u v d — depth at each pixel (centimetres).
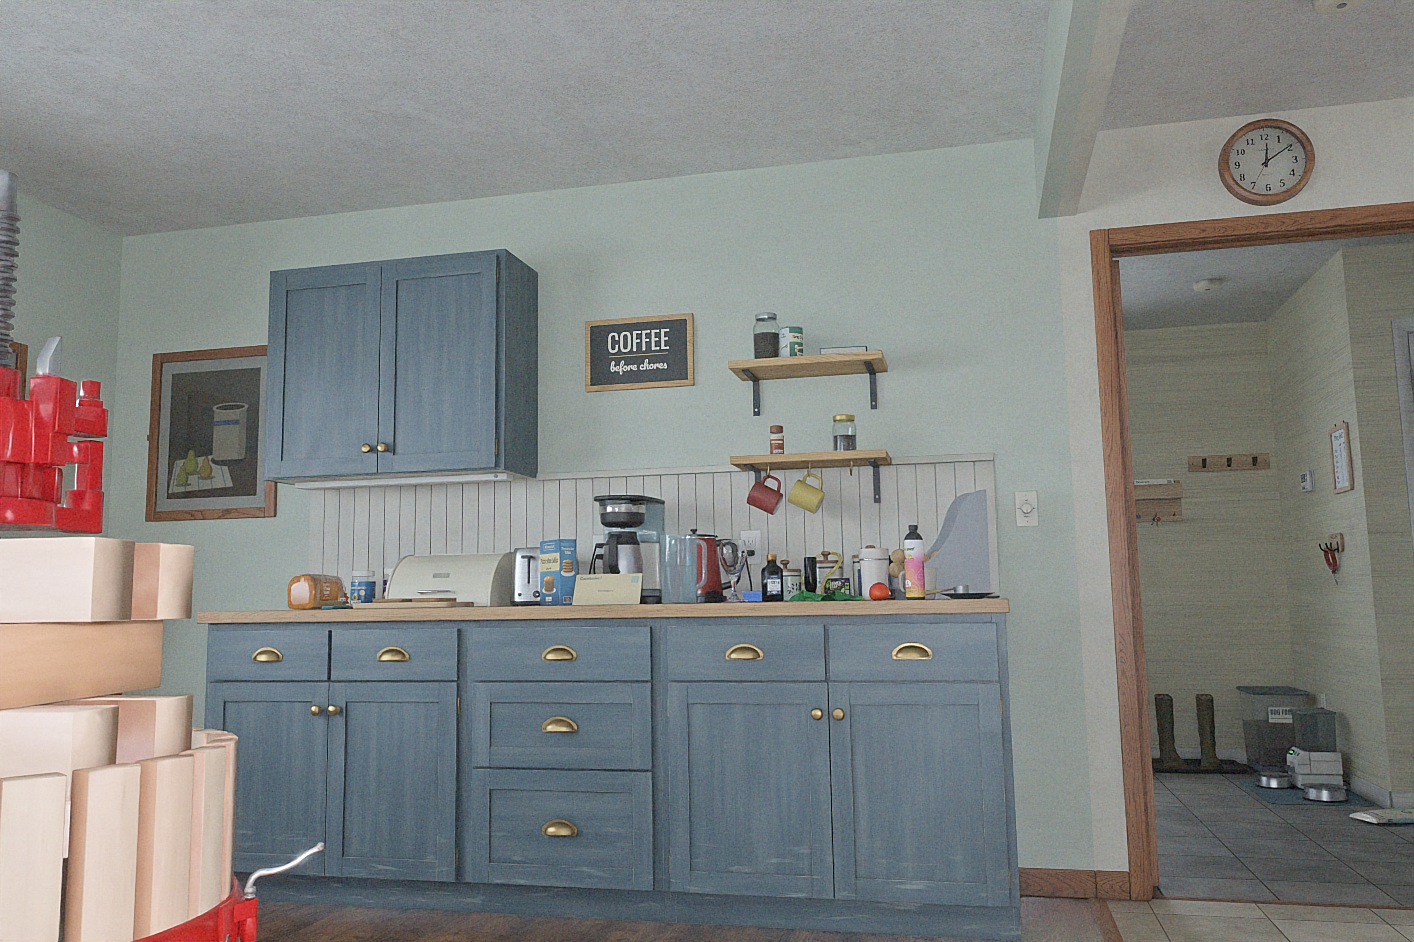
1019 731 354.3
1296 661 602.6
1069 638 354.0
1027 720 354.1
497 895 337.8
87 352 437.7
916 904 309.1
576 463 400.3
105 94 332.6
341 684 347.8
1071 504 358.6
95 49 306.0
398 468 381.3
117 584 81.7
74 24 292.8
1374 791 487.7
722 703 318.9
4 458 84.6
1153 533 633.6
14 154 375.0
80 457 90.0
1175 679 621.9
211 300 445.2
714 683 320.1
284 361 397.2
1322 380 536.4
